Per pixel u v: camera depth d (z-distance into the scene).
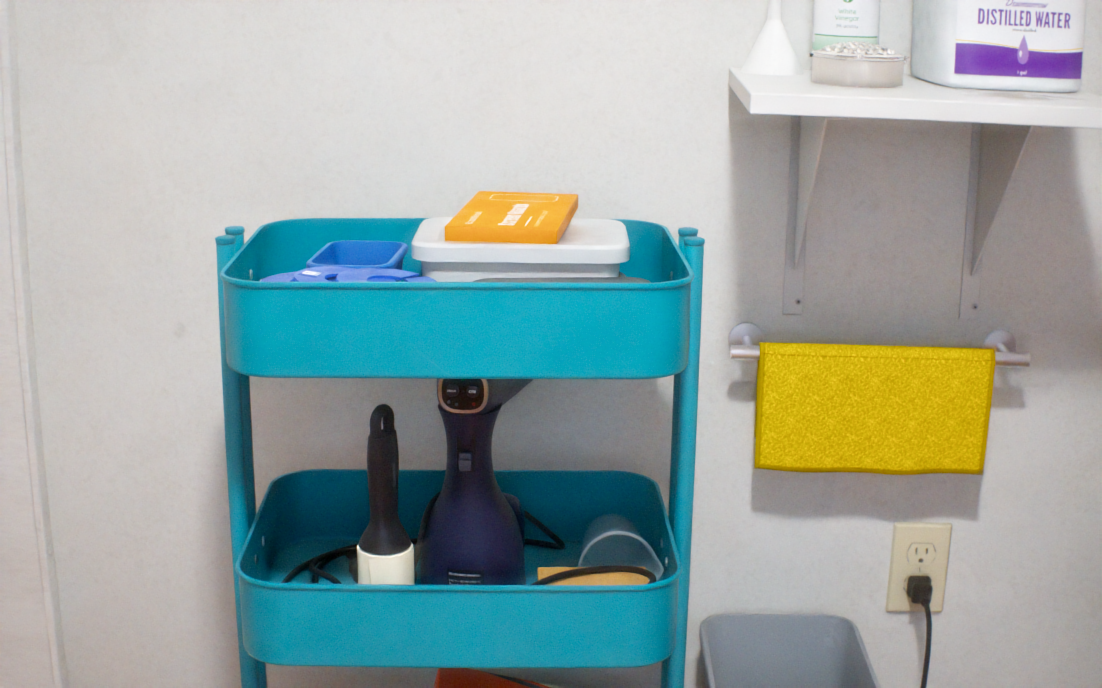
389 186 1.622
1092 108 1.257
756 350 1.580
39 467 1.718
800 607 1.721
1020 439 1.650
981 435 1.583
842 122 1.571
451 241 1.353
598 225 1.455
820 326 1.631
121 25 1.593
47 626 1.768
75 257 1.667
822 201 1.595
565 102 1.585
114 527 1.753
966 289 1.605
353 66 1.589
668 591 1.324
